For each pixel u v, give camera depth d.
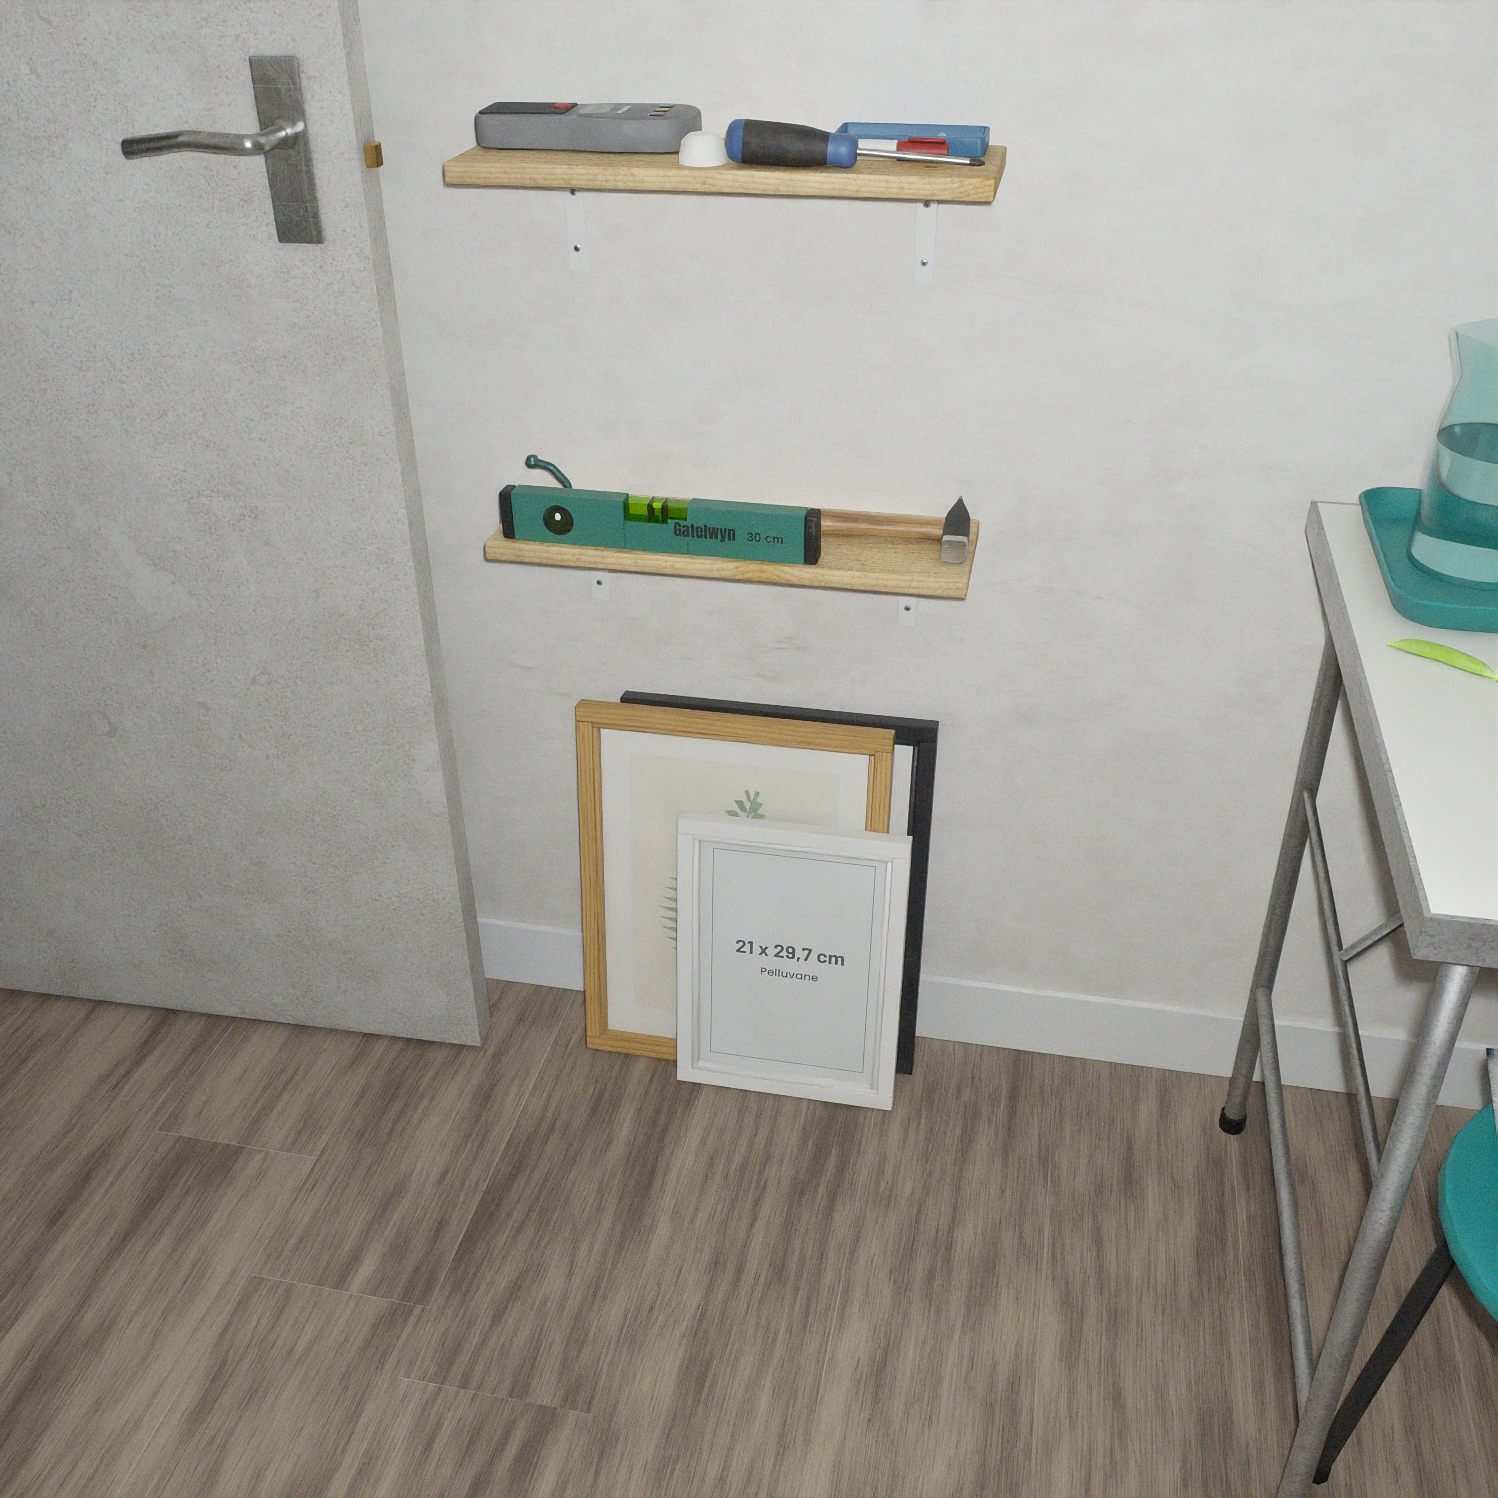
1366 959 1.613
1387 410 1.313
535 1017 1.826
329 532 1.442
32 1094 1.722
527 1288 1.489
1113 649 1.487
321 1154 1.641
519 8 1.290
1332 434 1.334
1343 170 1.222
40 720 1.628
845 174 1.172
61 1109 1.701
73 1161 1.635
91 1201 1.587
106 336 1.375
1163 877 1.613
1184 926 1.640
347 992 1.763
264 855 1.673
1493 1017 1.617
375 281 1.304
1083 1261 1.509
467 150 1.273
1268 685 1.472
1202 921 1.632
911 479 1.439
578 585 1.576
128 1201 1.587
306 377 1.361
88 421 1.424
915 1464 1.324
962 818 1.627
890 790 1.561
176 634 1.536
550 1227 1.554
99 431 1.428
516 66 1.316
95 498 1.468
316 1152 1.644
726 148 1.192
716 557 1.376
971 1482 1.309
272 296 1.326
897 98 1.265
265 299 1.329
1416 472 1.335
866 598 1.515
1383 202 1.228
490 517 1.556
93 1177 1.615
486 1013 1.781
